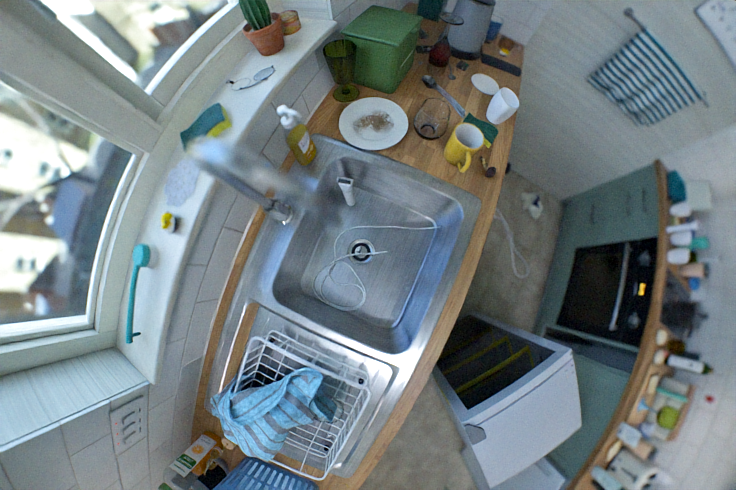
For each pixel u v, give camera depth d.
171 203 0.304
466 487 1.221
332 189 0.602
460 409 0.565
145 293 0.290
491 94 0.534
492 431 0.501
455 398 0.630
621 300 0.686
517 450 0.490
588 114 0.691
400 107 0.514
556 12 0.373
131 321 0.257
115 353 0.263
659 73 0.258
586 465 0.437
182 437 0.395
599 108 0.620
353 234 0.669
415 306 0.568
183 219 0.304
